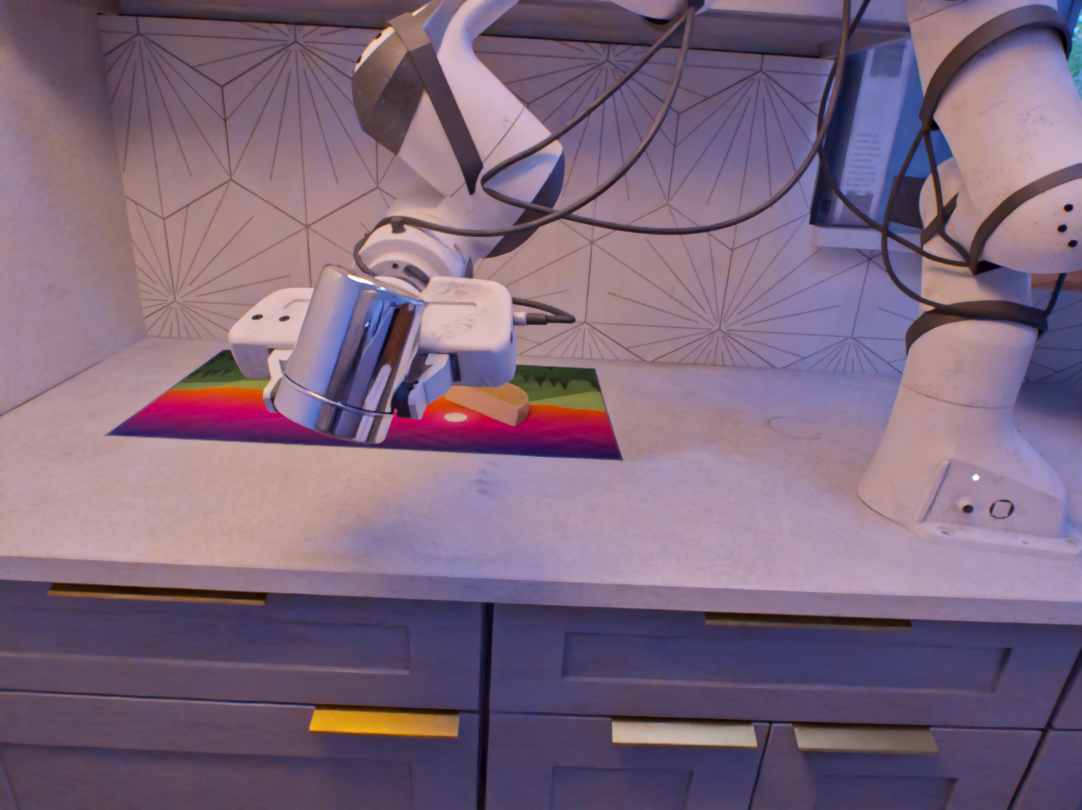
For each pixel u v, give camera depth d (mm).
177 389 999
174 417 906
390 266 524
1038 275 1005
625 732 713
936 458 715
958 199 669
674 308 1216
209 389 1006
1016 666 703
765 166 1127
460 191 543
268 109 1089
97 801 780
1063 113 579
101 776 764
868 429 1008
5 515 668
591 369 1192
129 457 796
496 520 713
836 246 1142
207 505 708
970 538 713
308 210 1149
